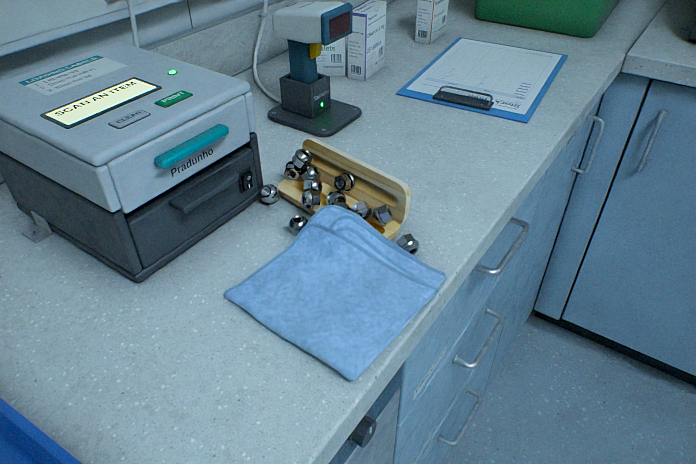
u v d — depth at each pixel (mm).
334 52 952
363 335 488
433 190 687
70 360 478
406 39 1135
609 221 1299
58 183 534
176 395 449
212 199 593
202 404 442
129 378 463
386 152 764
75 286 552
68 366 473
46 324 512
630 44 1102
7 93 555
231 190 615
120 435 421
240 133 592
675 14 1262
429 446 948
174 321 514
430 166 733
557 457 1334
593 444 1361
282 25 754
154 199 540
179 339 496
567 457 1334
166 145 511
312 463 406
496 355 1271
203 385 457
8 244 606
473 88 926
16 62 678
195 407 440
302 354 482
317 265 563
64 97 546
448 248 597
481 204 663
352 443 547
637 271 1326
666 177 1166
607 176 1242
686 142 1106
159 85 569
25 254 593
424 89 924
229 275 564
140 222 519
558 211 1254
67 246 603
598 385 1499
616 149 1197
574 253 1405
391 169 728
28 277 563
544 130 813
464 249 595
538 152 762
